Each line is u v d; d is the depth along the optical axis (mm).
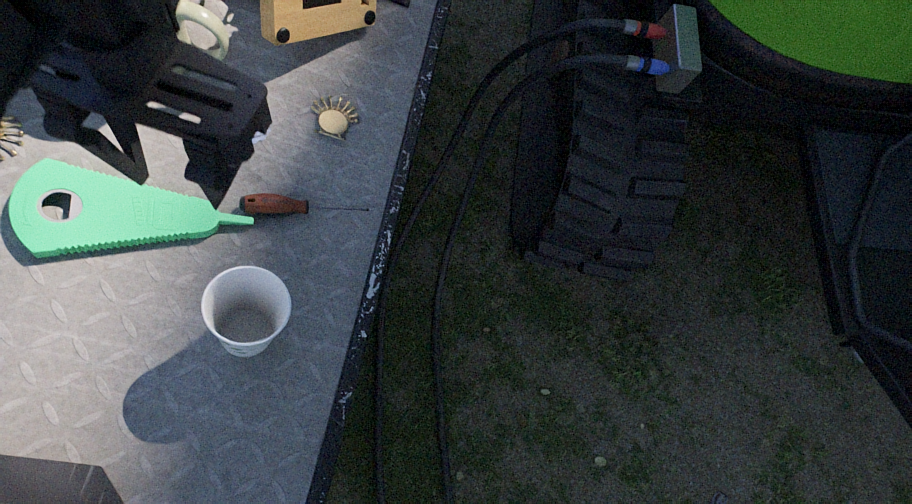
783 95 1648
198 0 875
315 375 759
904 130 1782
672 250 2168
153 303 739
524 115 2128
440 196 1989
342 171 852
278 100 860
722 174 2324
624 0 1733
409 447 1729
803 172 1713
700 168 2308
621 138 1684
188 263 763
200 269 764
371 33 932
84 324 715
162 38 406
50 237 719
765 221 2304
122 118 393
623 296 2063
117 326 722
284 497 710
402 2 957
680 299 2114
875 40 1474
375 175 862
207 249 773
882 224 1677
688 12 1513
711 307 2134
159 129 415
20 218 718
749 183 2341
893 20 1426
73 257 734
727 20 1545
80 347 707
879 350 1549
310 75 884
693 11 1518
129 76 391
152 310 736
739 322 2142
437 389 1788
